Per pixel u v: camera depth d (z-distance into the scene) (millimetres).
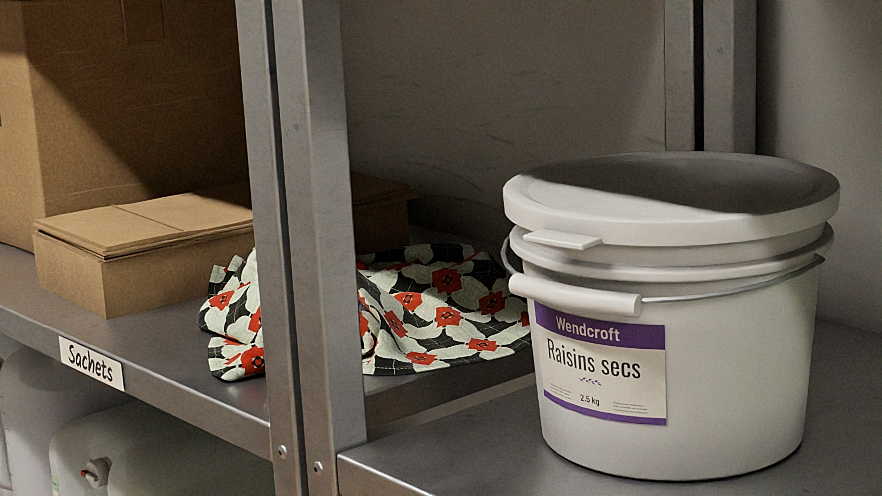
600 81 1359
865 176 1161
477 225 1533
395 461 957
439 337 1198
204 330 1255
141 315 1308
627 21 1319
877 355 1111
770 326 883
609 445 909
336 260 952
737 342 876
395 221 1472
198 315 1248
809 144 1196
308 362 974
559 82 1400
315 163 929
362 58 1627
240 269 1284
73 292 1350
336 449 977
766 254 865
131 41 1532
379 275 1311
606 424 906
